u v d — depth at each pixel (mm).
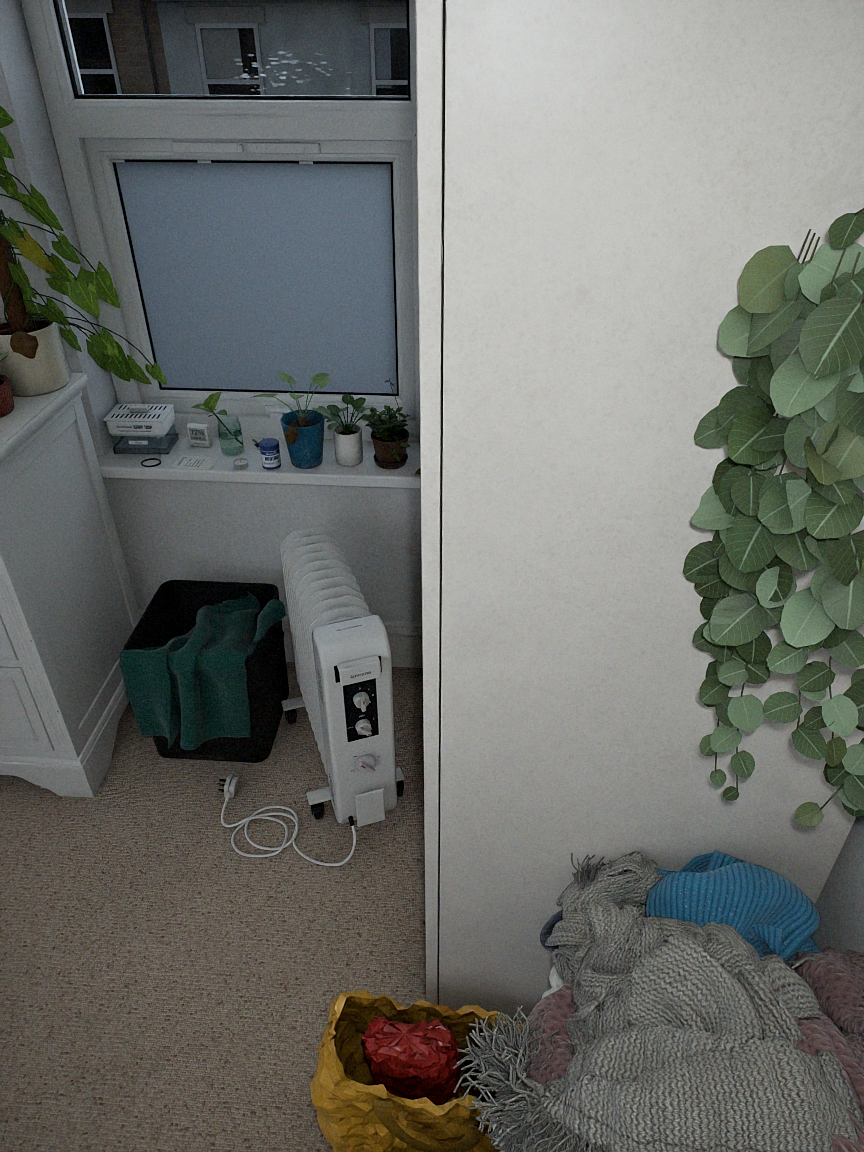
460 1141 1200
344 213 1910
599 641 909
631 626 894
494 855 1150
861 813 803
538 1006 992
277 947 1742
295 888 1859
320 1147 1436
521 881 1182
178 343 2127
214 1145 1439
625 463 779
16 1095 1506
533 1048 929
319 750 2042
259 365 2146
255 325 2083
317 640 1621
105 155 1856
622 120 613
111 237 1958
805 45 578
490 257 677
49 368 1784
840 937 1146
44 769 2020
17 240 1644
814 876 1126
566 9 575
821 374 581
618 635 902
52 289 1880
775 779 1019
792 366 604
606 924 953
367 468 2066
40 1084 1521
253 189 1894
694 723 972
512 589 876
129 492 2204
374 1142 1269
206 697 2011
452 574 870
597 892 1089
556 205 650
